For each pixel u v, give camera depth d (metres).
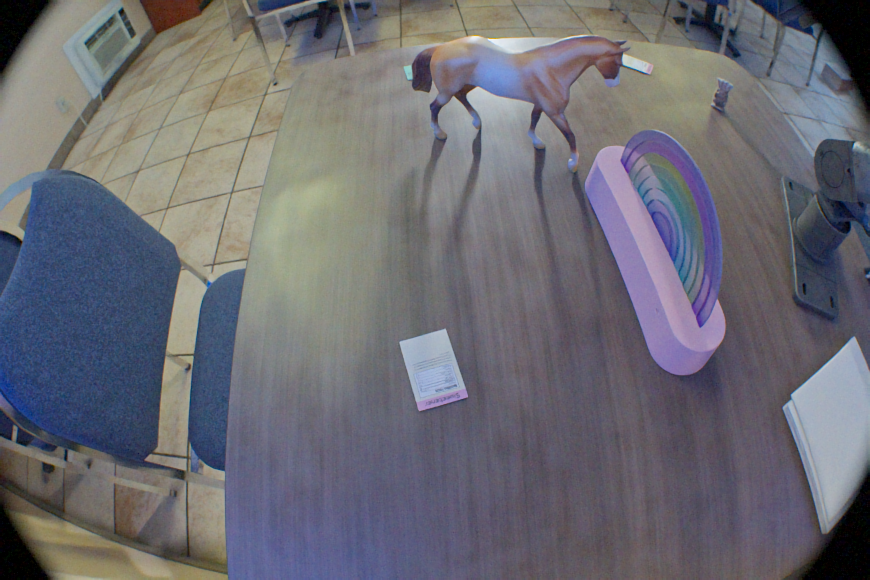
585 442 0.297
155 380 0.583
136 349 0.556
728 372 0.302
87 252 0.488
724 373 0.302
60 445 0.384
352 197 0.438
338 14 2.268
